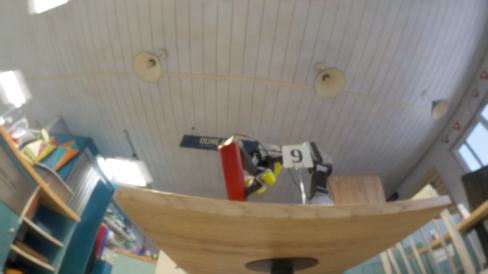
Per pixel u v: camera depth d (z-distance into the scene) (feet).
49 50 4.970
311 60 5.617
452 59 4.773
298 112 6.912
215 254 1.406
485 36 3.670
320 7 4.531
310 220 0.910
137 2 4.407
